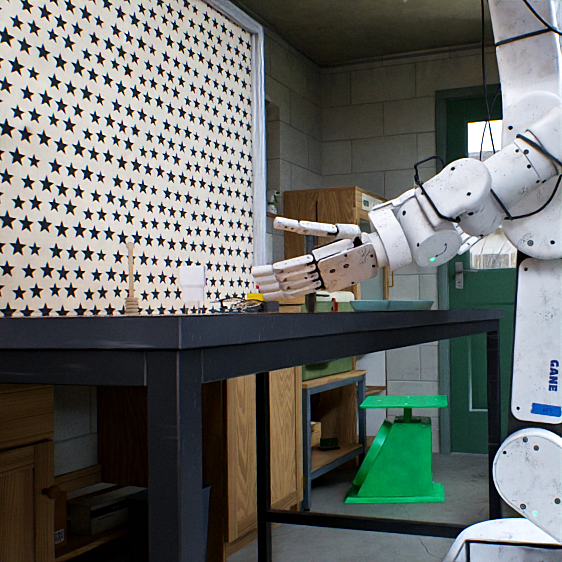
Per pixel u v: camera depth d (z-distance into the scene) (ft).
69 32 4.561
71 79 4.571
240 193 6.535
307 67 12.697
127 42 5.090
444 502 9.315
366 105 12.954
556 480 3.463
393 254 3.154
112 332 1.784
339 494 9.795
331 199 11.456
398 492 9.465
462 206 3.054
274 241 11.434
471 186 3.067
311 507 9.169
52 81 4.420
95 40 4.783
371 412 12.774
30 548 4.816
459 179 3.110
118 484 7.271
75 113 4.599
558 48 3.617
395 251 3.152
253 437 7.616
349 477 10.781
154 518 1.782
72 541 6.309
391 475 9.469
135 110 5.160
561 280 3.592
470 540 4.518
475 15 11.163
